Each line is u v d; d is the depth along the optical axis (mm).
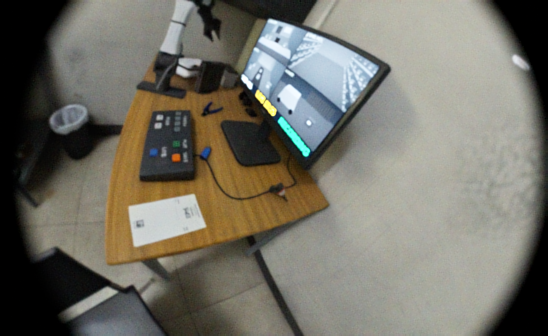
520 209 116
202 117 507
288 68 374
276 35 392
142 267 579
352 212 466
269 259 836
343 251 486
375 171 409
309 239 606
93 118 733
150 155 284
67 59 368
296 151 385
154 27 607
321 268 557
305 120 355
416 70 291
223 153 445
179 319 507
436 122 275
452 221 246
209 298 660
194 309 581
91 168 683
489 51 136
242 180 414
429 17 222
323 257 551
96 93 644
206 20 581
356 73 253
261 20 828
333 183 520
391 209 372
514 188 132
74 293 101
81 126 570
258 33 855
